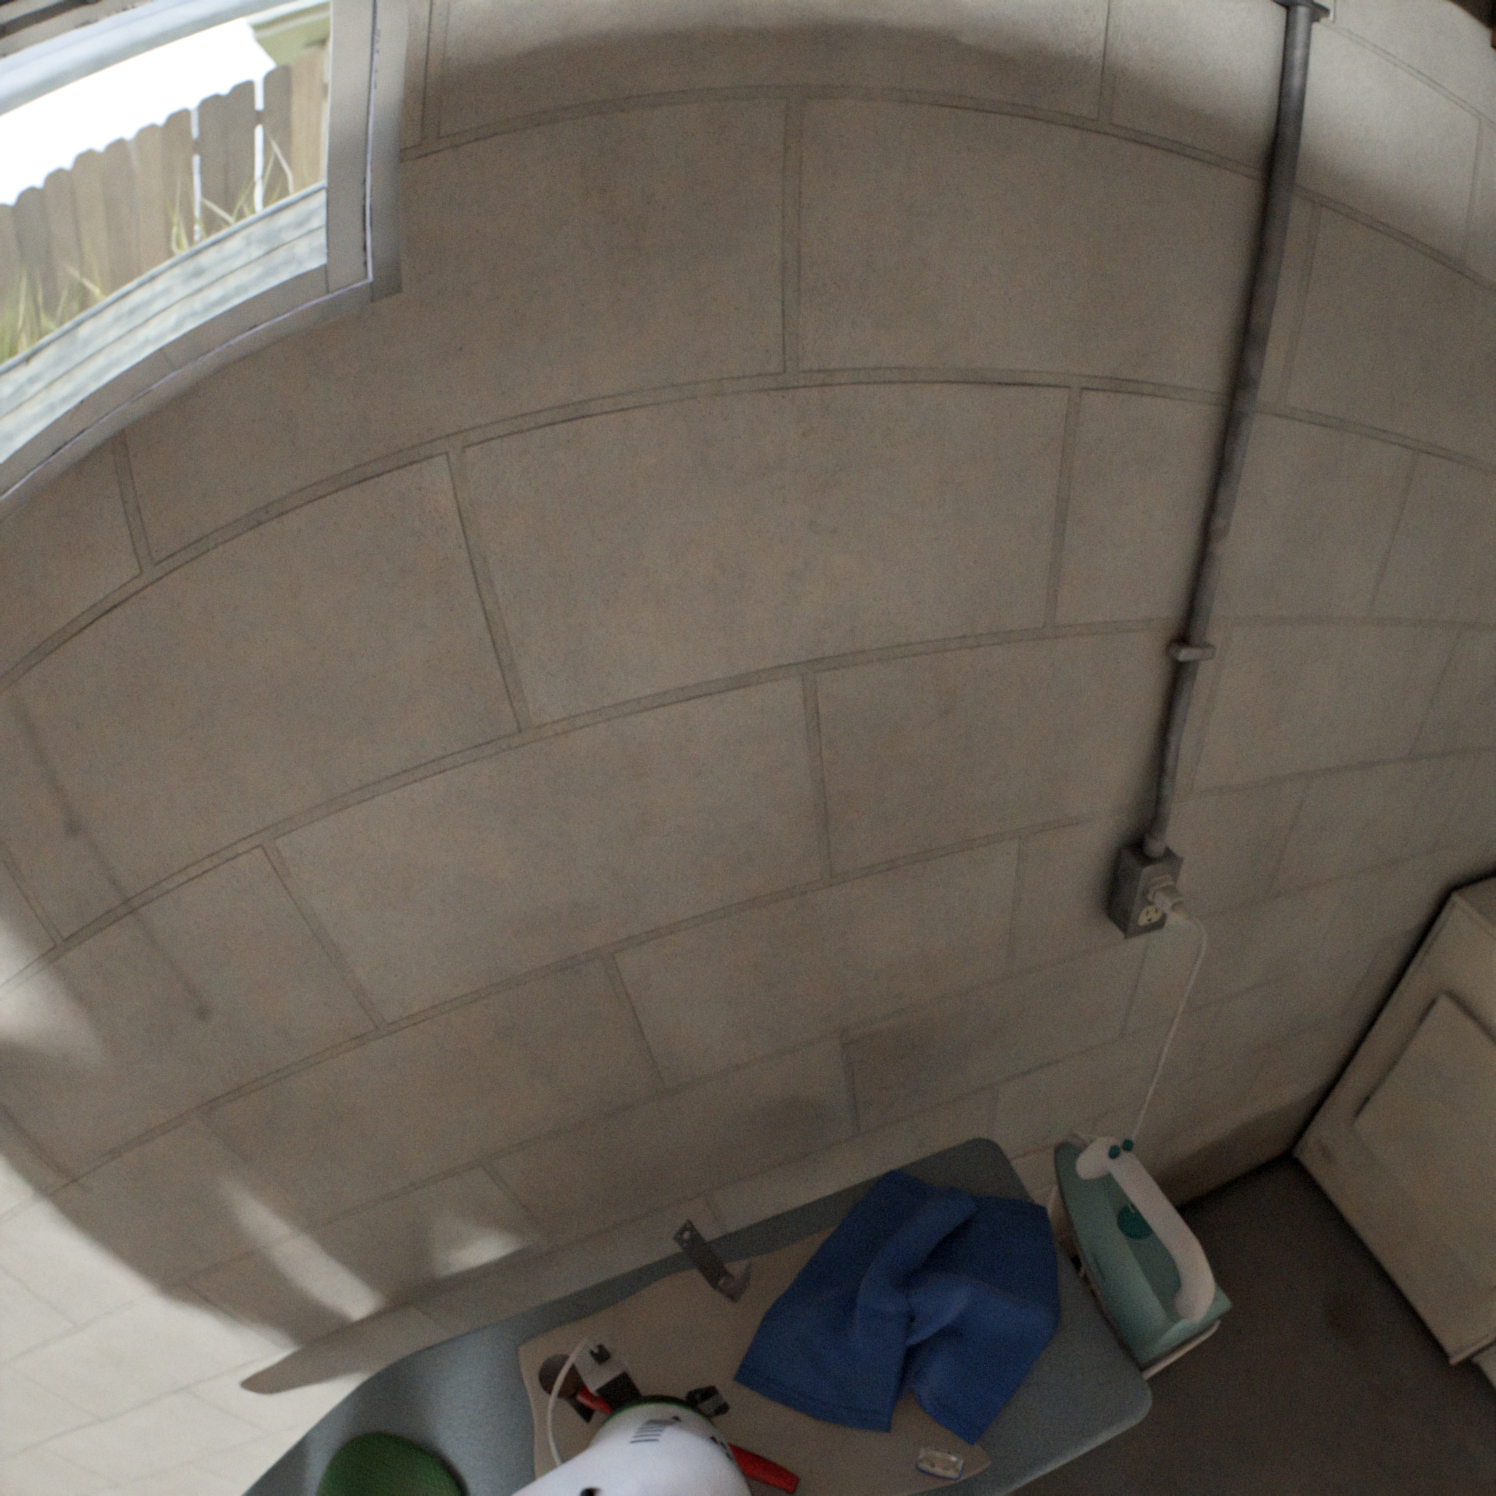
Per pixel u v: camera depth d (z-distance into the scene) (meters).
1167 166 0.287
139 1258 0.528
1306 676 0.740
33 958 0.306
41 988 0.323
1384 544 0.634
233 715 0.321
